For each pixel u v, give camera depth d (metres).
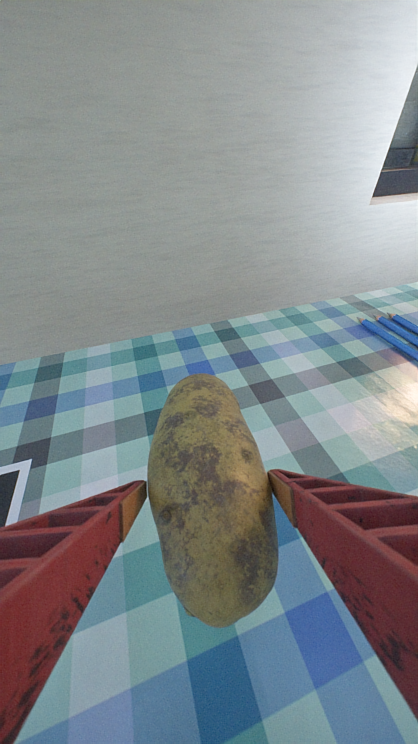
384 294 0.509
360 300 0.494
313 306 0.481
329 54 0.358
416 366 0.348
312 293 0.633
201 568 0.067
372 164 0.475
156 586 0.182
